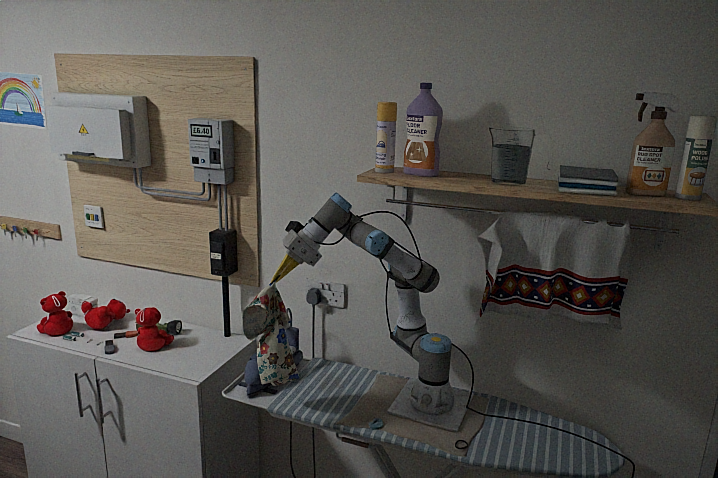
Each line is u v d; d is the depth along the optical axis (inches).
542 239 58.17
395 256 58.10
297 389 68.32
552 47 59.05
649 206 52.38
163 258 85.00
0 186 94.57
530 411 65.09
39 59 84.58
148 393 72.86
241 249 79.39
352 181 71.13
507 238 59.95
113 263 89.64
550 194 55.31
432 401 63.17
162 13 74.95
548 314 60.00
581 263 57.41
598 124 59.32
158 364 73.94
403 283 63.31
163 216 82.96
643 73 56.66
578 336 65.72
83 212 88.56
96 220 87.04
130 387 73.80
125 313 86.26
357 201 71.58
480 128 63.80
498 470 56.42
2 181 94.10
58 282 95.36
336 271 75.26
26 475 101.31
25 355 79.99
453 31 62.22
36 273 96.78
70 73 82.52
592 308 58.12
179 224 82.26
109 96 77.48
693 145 52.43
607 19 56.61
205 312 85.30
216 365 74.07
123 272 89.35
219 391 74.35
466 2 60.98
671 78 55.90
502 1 59.67
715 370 61.25
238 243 79.31
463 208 61.40
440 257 69.44
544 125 61.26
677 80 55.76
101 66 80.17
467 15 61.28
